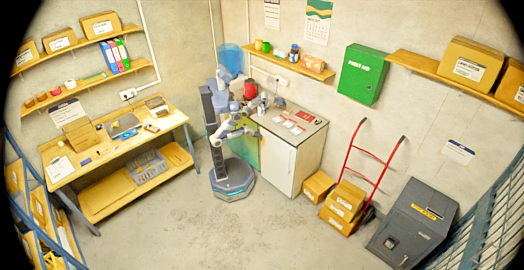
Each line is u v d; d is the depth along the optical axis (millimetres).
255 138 2618
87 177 2526
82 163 1909
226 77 1866
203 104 1970
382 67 1627
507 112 1273
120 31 1936
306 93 2456
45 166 1875
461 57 1148
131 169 2722
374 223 2512
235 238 2374
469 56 1118
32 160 1986
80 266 1786
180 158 2897
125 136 2165
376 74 1683
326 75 2031
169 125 2345
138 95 2554
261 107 2423
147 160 2830
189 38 2668
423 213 1722
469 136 1522
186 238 2357
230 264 2174
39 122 1911
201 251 2261
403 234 1847
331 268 2155
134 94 2471
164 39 2462
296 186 2619
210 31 2818
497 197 1277
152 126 2275
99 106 2290
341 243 2343
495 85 1235
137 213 2552
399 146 1977
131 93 2424
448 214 1707
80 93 2094
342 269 2146
